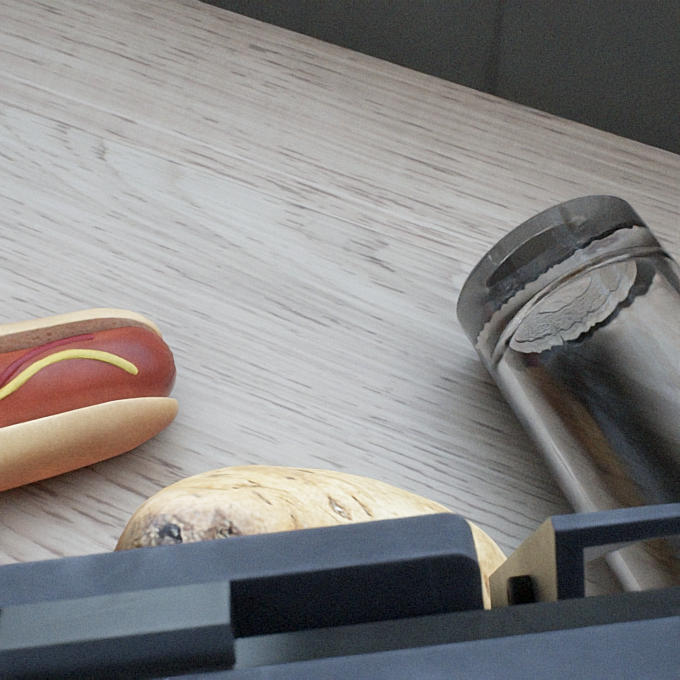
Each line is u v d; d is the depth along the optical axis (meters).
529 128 0.495
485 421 0.442
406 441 0.439
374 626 0.155
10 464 0.410
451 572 0.156
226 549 0.160
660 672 0.144
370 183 0.485
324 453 0.437
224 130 0.496
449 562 0.156
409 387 0.448
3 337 0.423
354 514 0.246
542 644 0.149
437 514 0.161
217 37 0.515
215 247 0.473
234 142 0.493
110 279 0.467
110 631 0.150
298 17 0.657
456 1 0.611
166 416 0.422
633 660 0.146
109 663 0.151
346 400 0.446
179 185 0.485
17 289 0.466
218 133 0.495
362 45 0.655
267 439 0.440
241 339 0.457
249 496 0.232
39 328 0.424
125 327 0.428
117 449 0.420
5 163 0.490
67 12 0.522
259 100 0.502
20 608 0.155
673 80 0.598
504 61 0.628
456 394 0.447
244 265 0.470
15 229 0.477
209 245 0.473
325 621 0.159
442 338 0.456
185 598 0.153
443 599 0.158
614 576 0.418
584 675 0.145
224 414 0.444
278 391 0.448
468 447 0.438
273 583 0.156
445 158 0.490
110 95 0.503
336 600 0.157
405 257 0.471
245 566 0.157
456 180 0.485
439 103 0.501
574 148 0.491
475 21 0.616
